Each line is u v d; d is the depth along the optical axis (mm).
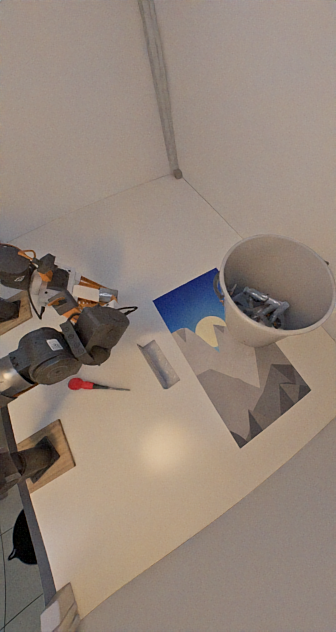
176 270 683
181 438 477
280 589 198
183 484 436
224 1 302
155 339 580
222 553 302
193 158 731
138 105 625
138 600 294
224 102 445
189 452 465
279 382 537
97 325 257
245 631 178
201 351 567
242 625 185
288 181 432
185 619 223
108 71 508
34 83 450
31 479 408
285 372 549
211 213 809
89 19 420
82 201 795
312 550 221
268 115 372
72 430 472
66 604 320
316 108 291
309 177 381
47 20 396
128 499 418
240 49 329
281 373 548
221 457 462
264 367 553
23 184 616
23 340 222
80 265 684
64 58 444
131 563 366
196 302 631
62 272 410
